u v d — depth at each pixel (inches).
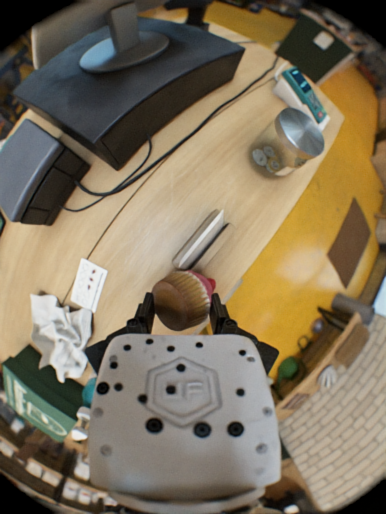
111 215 9.66
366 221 53.15
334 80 40.93
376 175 52.08
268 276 49.92
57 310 9.19
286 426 38.52
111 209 9.61
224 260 10.88
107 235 9.80
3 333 9.31
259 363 3.40
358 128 47.11
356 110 45.40
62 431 7.29
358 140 47.99
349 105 44.51
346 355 33.49
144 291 10.55
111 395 2.41
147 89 5.25
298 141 5.89
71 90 4.52
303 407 40.12
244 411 2.30
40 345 8.48
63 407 7.49
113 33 2.45
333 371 35.49
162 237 10.24
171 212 10.09
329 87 41.79
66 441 25.25
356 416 21.31
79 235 9.54
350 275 55.03
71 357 9.72
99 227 9.66
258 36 32.73
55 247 9.38
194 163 9.81
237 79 8.90
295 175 10.67
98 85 4.77
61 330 9.38
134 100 5.30
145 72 4.99
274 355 4.38
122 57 4.25
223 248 10.77
